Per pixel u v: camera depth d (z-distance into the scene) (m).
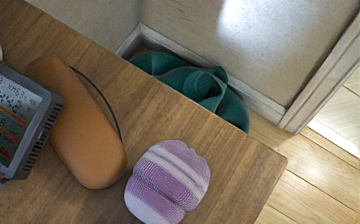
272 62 1.193
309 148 1.418
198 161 0.428
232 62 1.308
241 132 0.497
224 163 0.483
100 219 0.451
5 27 0.524
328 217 1.339
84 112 0.449
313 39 1.021
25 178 0.439
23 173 0.431
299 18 0.990
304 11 0.962
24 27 0.525
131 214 0.455
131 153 0.479
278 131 1.431
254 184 0.477
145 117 0.495
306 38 1.033
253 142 0.494
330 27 0.954
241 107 1.337
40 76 0.462
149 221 0.412
